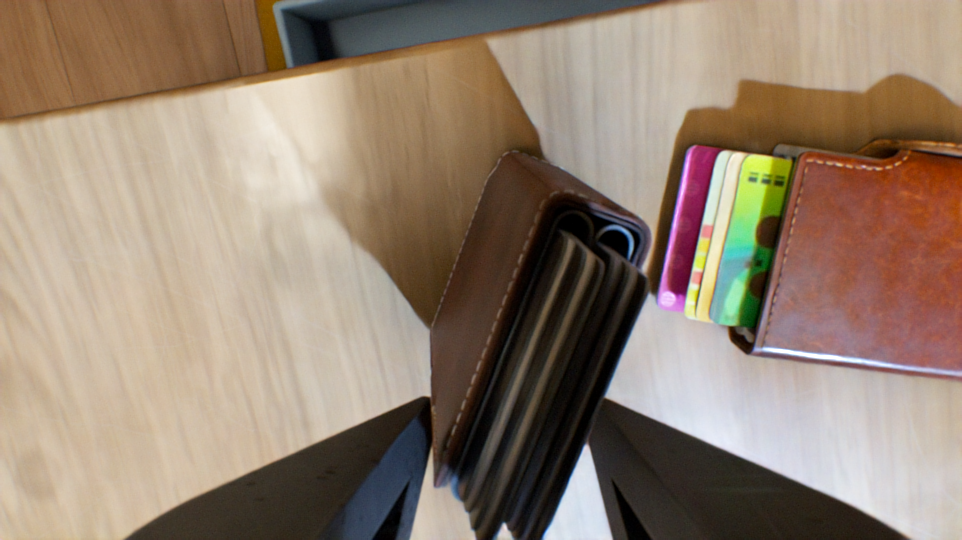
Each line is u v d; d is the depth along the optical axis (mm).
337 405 224
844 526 82
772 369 230
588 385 116
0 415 219
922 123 217
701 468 101
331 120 207
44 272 211
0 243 209
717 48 209
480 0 462
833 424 235
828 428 236
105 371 218
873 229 203
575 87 209
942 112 216
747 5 207
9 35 897
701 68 210
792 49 210
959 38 212
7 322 213
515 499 125
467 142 210
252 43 915
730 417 233
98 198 208
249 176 209
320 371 222
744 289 211
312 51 444
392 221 214
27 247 209
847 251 204
